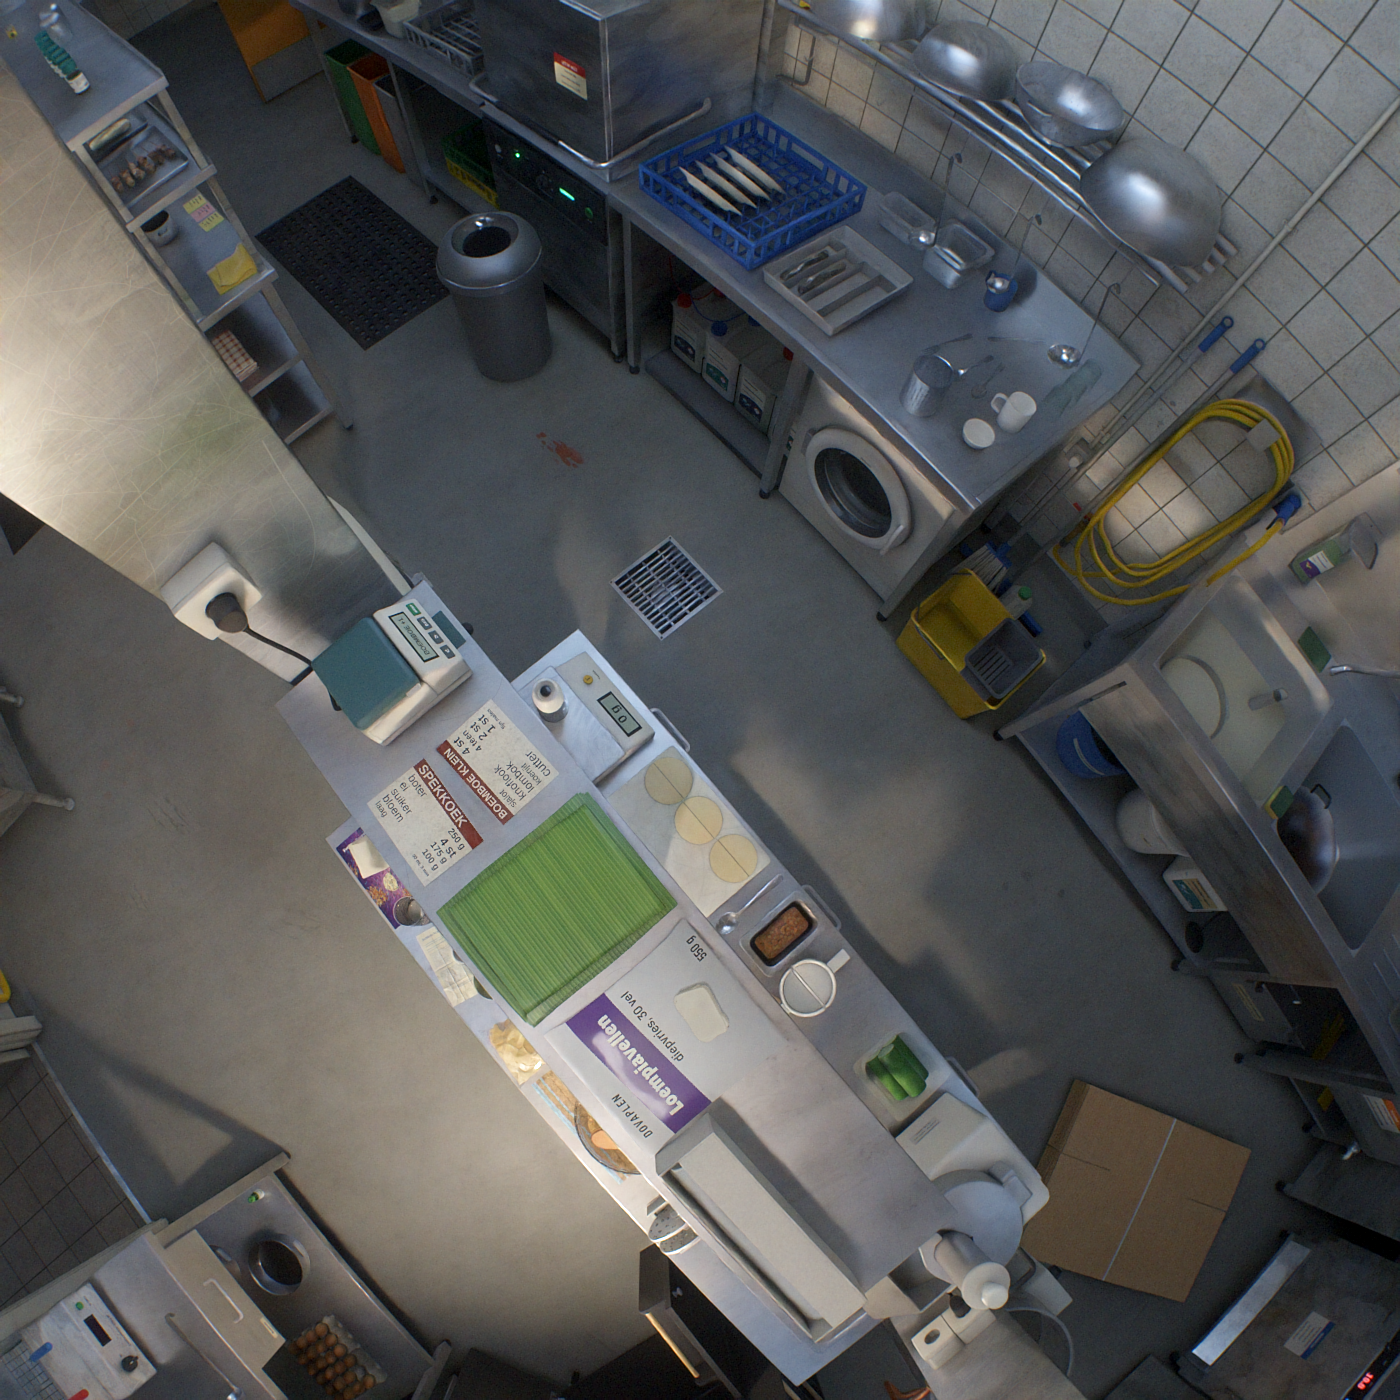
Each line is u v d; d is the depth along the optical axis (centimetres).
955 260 176.0
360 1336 212.7
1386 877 170.1
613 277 231.0
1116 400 186.5
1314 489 148.7
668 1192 97.1
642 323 265.0
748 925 163.5
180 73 328.0
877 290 187.8
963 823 256.7
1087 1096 231.4
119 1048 245.5
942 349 185.1
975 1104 157.3
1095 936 250.5
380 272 292.2
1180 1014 245.8
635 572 275.4
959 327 186.4
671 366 279.4
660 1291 182.7
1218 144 108.3
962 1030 246.4
